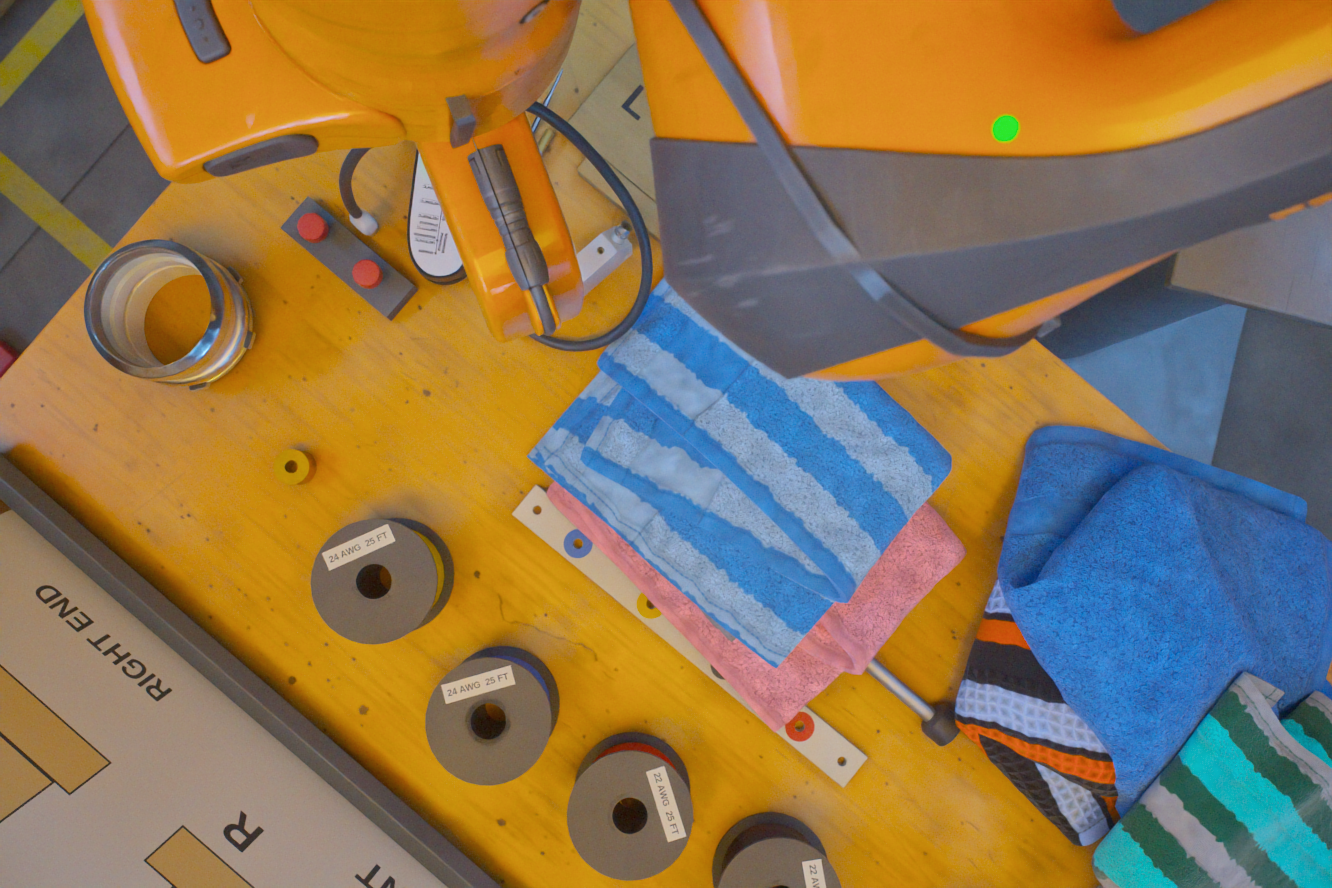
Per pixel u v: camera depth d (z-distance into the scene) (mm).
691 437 518
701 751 556
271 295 566
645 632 559
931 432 563
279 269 567
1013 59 184
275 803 511
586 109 562
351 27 209
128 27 278
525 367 565
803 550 509
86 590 533
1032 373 565
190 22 274
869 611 532
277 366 565
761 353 227
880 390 519
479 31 219
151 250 521
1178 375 1416
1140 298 1093
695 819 554
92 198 1438
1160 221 181
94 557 536
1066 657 495
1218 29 171
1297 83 165
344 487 562
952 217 186
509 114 305
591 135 561
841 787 555
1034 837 554
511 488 562
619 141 561
